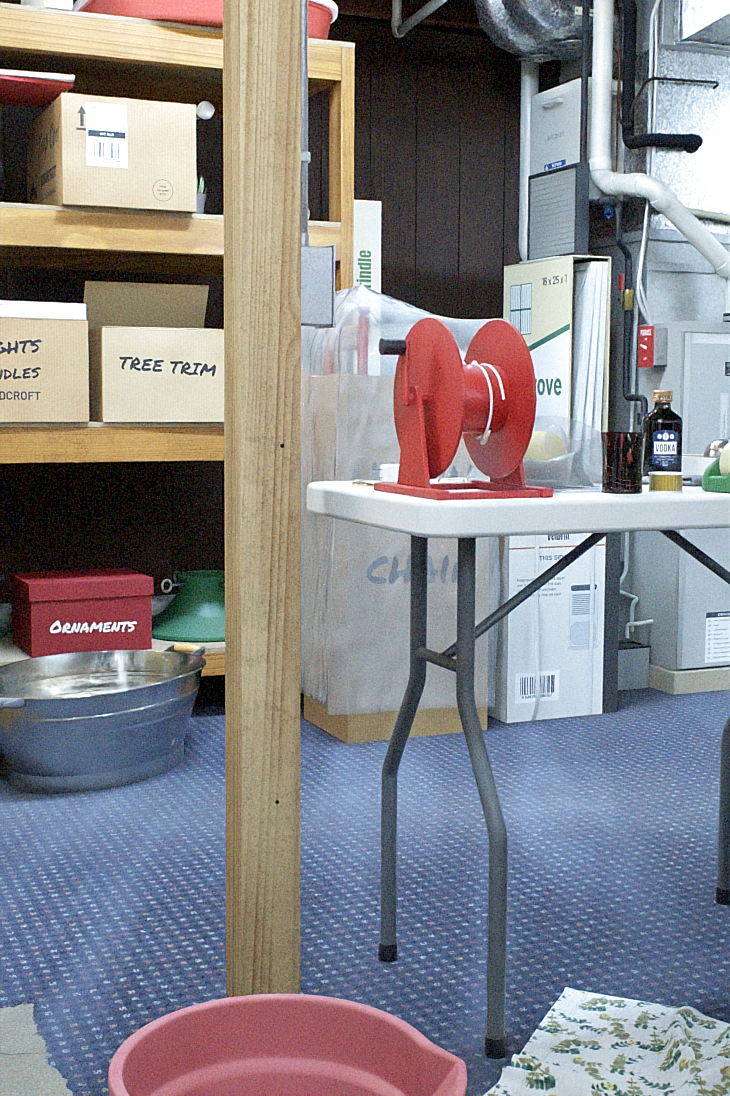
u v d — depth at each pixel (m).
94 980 2.114
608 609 3.906
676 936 2.301
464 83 5.309
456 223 5.344
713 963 2.192
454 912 2.402
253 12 1.895
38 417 3.510
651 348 4.165
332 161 3.847
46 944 2.251
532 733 3.687
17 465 4.762
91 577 3.748
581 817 2.951
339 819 2.926
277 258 1.937
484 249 5.400
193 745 3.538
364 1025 1.414
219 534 5.069
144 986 2.093
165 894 2.480
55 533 4.832
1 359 3.461
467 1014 2.005
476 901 2.455
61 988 2.084
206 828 2.860
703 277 4.353
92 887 2.513
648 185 4.114
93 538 4.886
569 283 4.139
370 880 2.558
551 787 3.177
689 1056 1.813
